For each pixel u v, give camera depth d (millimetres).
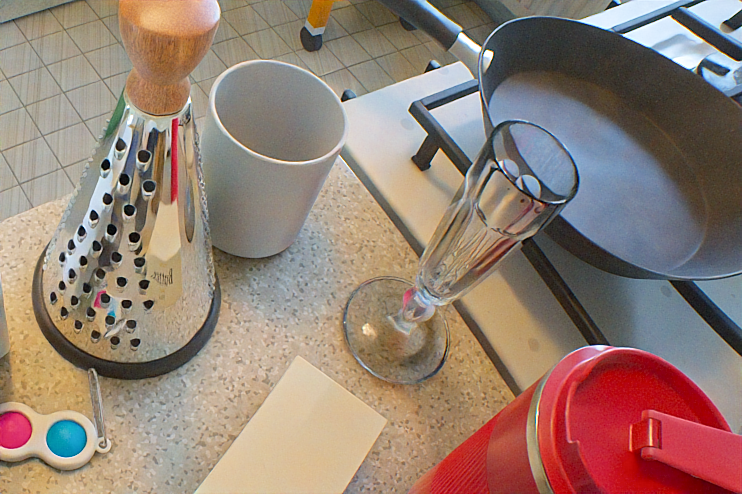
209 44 256
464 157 461
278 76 416
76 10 1871
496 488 269
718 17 622
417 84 550
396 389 417
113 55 1787
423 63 1815
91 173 338
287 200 401
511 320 447
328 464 355
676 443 220
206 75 1759
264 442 362
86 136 1658
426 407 411
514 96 487
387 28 1879
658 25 614
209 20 248
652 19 559
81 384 419
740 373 426
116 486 391
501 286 460
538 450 239
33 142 1649
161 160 305
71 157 1629
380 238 468
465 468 304
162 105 283
